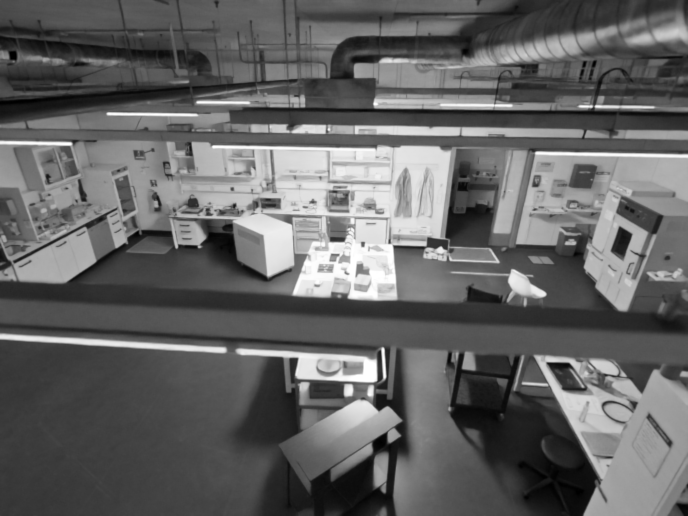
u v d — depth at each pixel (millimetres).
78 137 2601
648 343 598
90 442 3870
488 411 4244
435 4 2274
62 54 4097
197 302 661
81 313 673
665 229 5078
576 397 3459
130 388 4531
